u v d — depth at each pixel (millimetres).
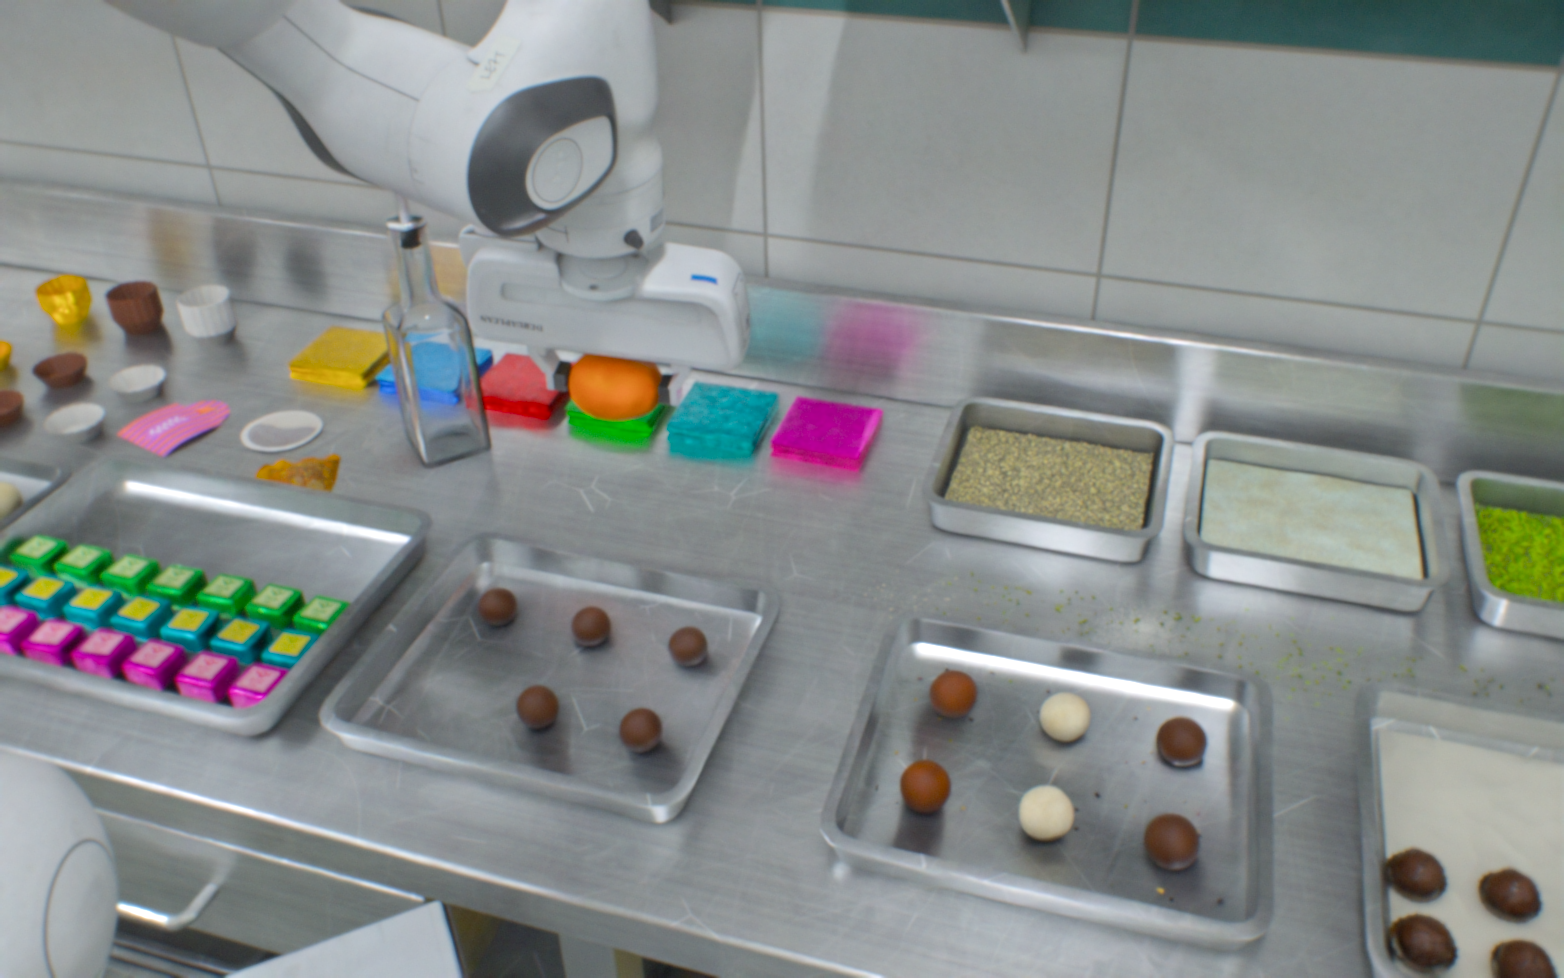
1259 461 1105
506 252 903
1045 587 1002
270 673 900
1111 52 1015
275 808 831
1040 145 1072
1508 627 951
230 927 924
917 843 799
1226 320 1108
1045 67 1036
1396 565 994
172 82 1297
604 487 1115
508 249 906
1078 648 903
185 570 994
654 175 842
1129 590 998
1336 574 959
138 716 899
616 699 903
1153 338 1114
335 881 846
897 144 1108
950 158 1101
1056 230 1109
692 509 1088
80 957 377
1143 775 842
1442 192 1000
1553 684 911
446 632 961
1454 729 863
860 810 820
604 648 945
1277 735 874
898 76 1076
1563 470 1071
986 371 1179
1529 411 1052
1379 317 1068
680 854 799
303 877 855
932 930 753
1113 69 1022
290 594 969
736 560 1032
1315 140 1006
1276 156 1022
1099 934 750
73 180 1408
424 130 723
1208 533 1030
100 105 1340
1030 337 1147
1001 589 1000
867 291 1188
